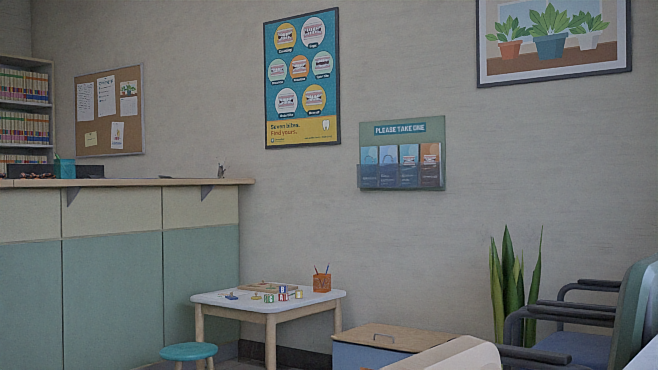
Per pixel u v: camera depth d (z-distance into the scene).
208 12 4.078
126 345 3.282
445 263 3.119
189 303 3.615
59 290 2.995
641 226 2.604
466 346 0.702
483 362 0.703
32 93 5.002
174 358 2.888
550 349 2.154
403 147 3.222
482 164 3.001
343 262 3.478
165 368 3.502
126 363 3.282
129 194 3.306
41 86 5.056
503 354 1.446
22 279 2.857
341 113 3.475
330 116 3.501
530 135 2.866
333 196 3.513
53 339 2.970
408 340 2.929
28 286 2.879
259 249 3.842
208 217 3.736
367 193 3.382
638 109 2.606
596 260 2.707
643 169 2.597
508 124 2.925
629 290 1.332
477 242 3.020
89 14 4.836
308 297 3.208
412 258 3.226
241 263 3.932
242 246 3.925
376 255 3.353
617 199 2.656
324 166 3.547
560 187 2.791
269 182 3.789
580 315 1.840
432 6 3.146
